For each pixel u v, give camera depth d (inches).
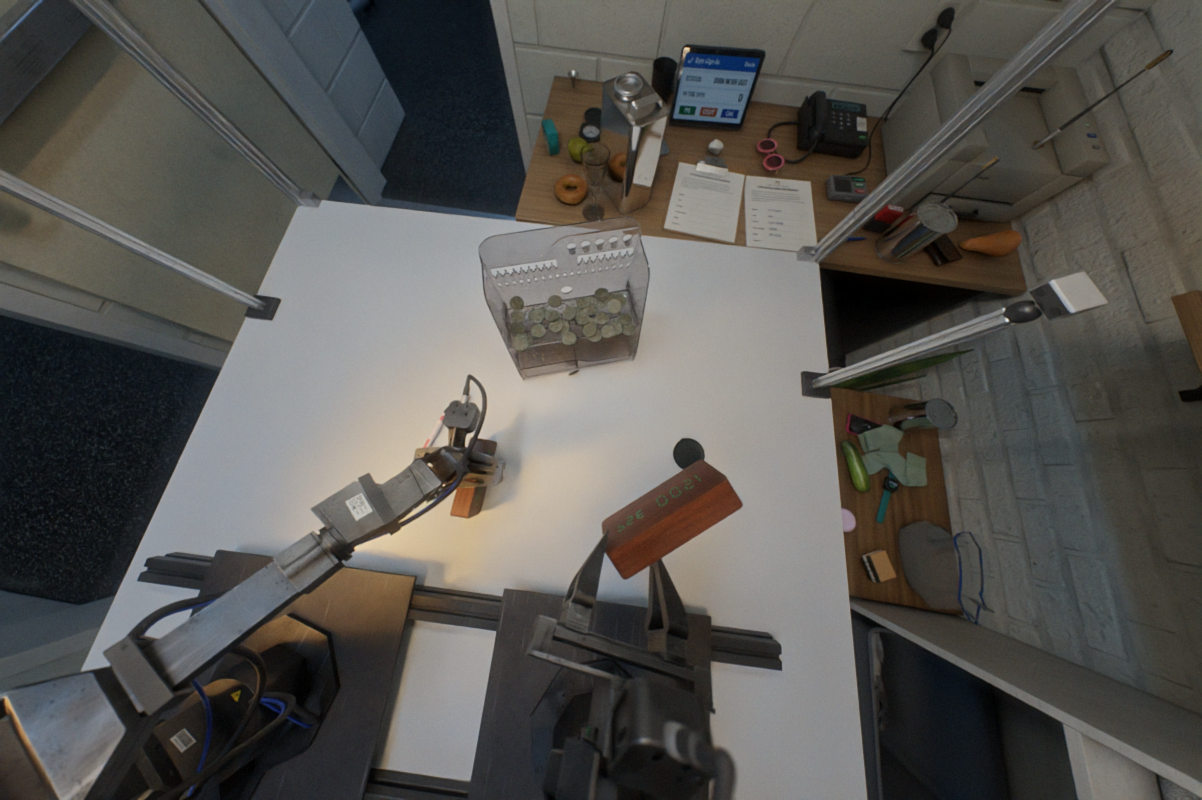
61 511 53.33
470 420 18.10
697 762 4.70
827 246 27.63
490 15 90.23
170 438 56.84
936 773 33.80
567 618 9.31
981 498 35.39
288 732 18.15
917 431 38.68
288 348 26.89
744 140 38.55
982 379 36.93
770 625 21.75
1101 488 27.27
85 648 39.95
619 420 25.53
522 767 18.12
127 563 51.32
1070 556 28.33
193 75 38.90
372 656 19.48
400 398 25.82
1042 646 29.21
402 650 21.11
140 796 12.26
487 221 30.73
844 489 38.36
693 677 9.13
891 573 35.43
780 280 29.29
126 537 52.36
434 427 24.69
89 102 31.87
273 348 26.88
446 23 89.05
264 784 17.79
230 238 45.09
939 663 35.14
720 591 22.28
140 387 59.34
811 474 24.54
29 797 7.48
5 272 31.01
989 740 30.35
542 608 20.29
